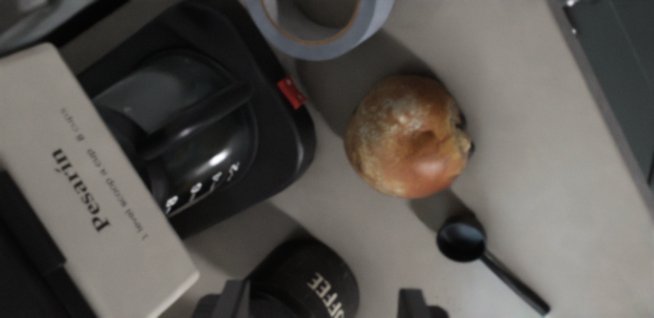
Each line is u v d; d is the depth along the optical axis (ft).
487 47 2.057
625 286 2.143
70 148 1.642
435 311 0.796
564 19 2.041
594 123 2.017
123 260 1.634
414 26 2.115
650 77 3.389
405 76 2.129
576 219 2.130
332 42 2.061
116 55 2.385
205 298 0.801
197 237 2.696
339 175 2.379
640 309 2.150
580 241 2.148
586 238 2.138
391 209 2.349
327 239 2.482
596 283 2.173
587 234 2.133
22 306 1.481
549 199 2.140
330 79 2.274
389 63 2.183
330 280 2.384
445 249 2.271
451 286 2.363
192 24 2.236
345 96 2.274
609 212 2.086
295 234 2.525
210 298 0.801
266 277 2.313
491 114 2.118
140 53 2.346
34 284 1.460
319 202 2.444
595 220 2.109
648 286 2.117
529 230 2.196
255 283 2.275
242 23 2.225
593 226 2.118
